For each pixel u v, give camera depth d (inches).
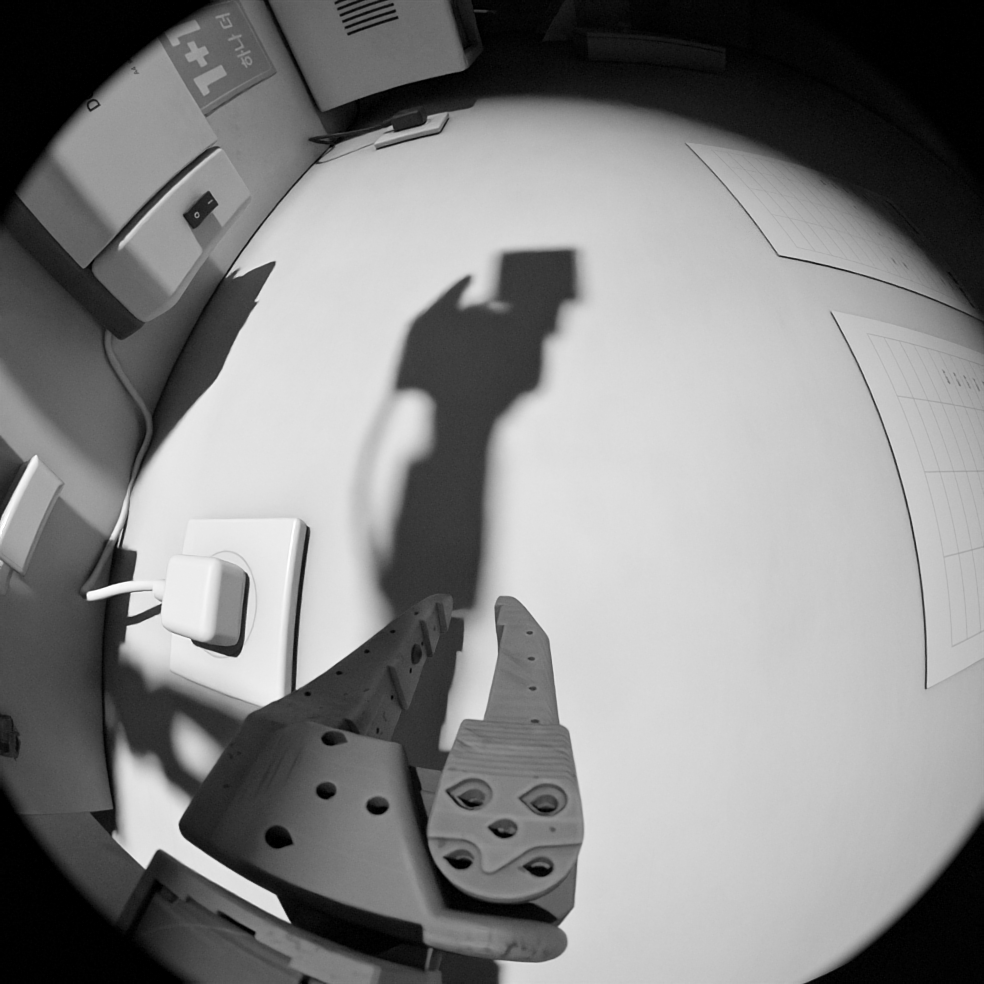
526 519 6.00
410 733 5.15
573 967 3.13
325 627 5.91
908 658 3.92
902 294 6.35
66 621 5.41
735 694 4.58
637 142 10.29
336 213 10.99
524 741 2.16
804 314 6.52
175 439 8.33
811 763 3.86
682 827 3.99
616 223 8.25
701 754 4.37
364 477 6.73
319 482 6.87
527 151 10.67
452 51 10.65
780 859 3.30
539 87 15.27
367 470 6.77
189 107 4.15
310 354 8.17
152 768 5.27
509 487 6.22
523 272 7.93
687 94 13.54
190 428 8.30
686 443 5.99
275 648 5.46
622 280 7.44
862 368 5.79
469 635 5.54
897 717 3.62
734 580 5.15
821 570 4.88
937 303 6.06
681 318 6.87
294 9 6.03
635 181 9.04
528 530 5.94
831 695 4.17
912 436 5.09
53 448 5.33
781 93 15.76
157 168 4.34
